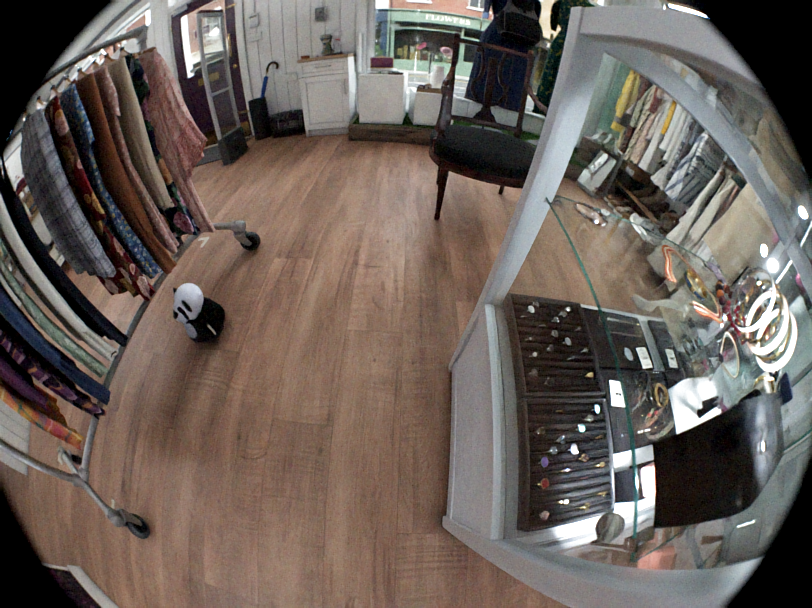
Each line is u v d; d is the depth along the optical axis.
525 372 0.420
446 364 0.846
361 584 0.467
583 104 0.190
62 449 0.323
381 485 0.635
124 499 0.443
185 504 0.515
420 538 0.554
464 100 1.970
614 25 0.063
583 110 0.196
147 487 0.505
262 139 2.104
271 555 0.485
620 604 0.053
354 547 0.530
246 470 0.618
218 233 1.194
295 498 0.593
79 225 0.278
